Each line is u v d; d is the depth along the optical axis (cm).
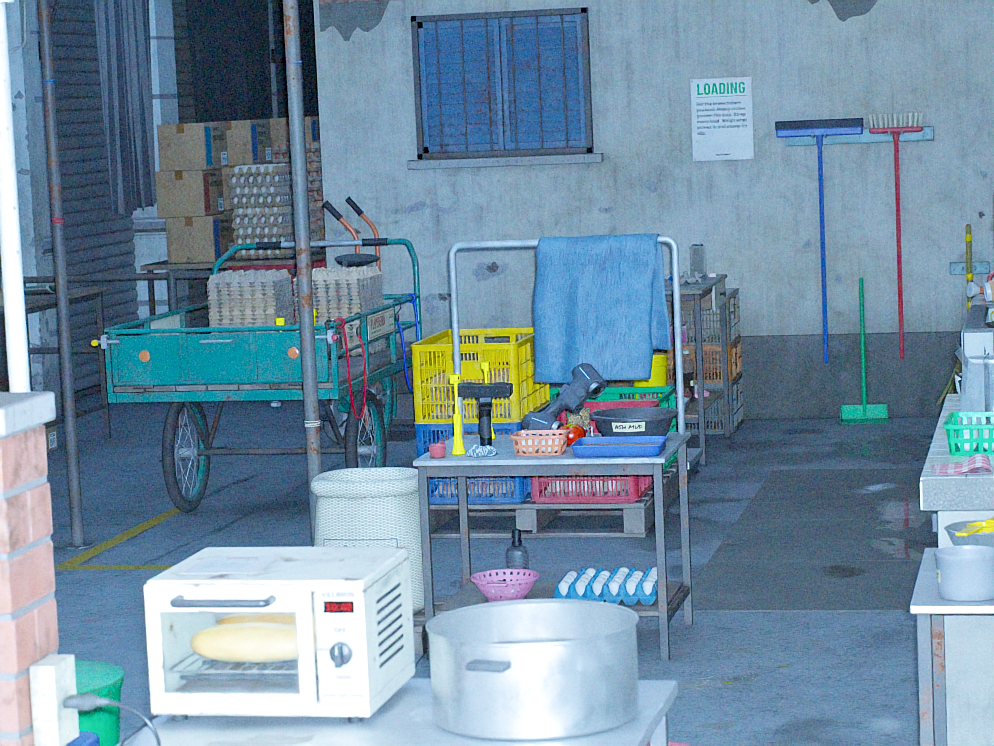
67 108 1466.3
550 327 773.3
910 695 674.8
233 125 1535.6
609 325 768.3
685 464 769.9
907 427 1196.8
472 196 1266.6
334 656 359.0
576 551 909.4
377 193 1276.9
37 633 344.2
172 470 1012.4
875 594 807.4
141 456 1212.7
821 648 735.7
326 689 362.3
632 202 1249.6
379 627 367.6
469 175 1265.7
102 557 939.8
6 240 392.1
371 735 356.5
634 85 1242.7
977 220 1214.7
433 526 951.7
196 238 1461.7
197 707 365.4
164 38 1564.7
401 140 1271.1
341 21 1270.5
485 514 994.3
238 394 960.6
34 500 343.7
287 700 362.3
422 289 1277.7
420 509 738.3
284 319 1064.4
